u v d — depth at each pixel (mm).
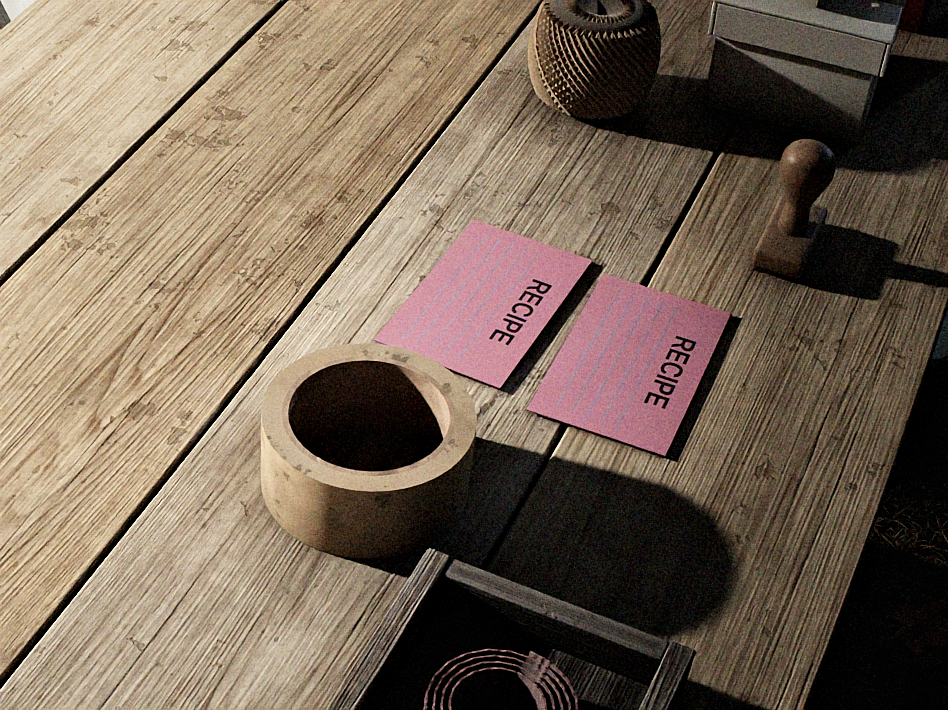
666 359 883
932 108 1038
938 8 1127
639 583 777
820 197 978
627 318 909
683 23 1130
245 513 831
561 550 796
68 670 770
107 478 857
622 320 908
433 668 742
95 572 813
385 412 855
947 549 1728
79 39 1165
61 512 842
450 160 1030
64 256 990
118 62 1139
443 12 1159
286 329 935
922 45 1093
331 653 764
